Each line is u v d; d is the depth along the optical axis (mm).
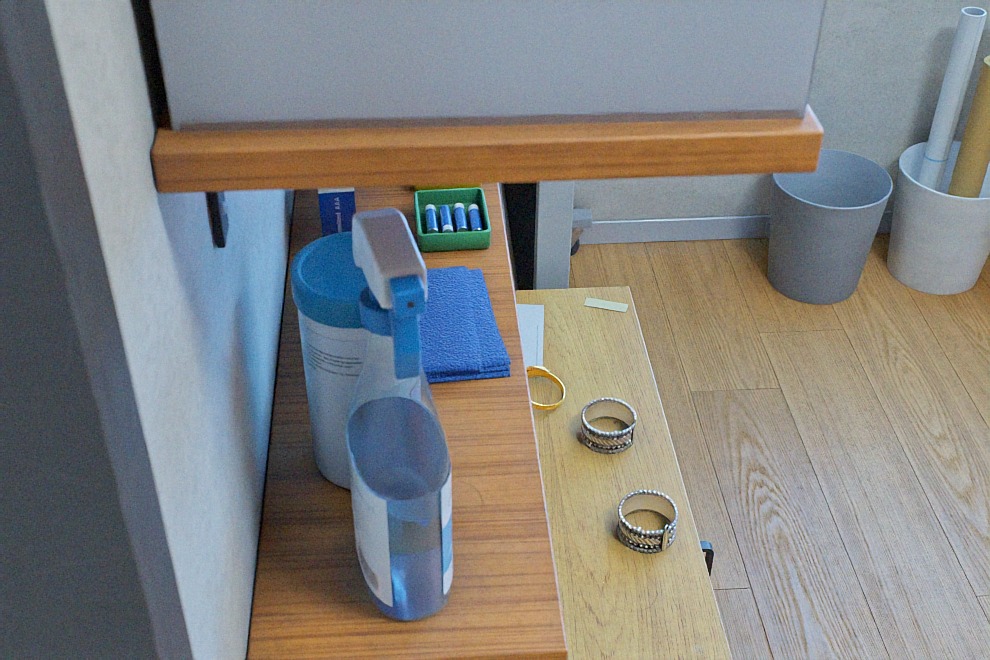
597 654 1253
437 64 537
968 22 2808
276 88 540
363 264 671
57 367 381
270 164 543
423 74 539
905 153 3085
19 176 340
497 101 549
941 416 2747
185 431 597
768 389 2817
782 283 3088
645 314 3040
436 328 1008
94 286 392
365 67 536
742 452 2650
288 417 937
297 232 1140
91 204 393
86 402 390
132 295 497
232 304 766
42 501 414
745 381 2839
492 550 832
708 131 553
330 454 861
